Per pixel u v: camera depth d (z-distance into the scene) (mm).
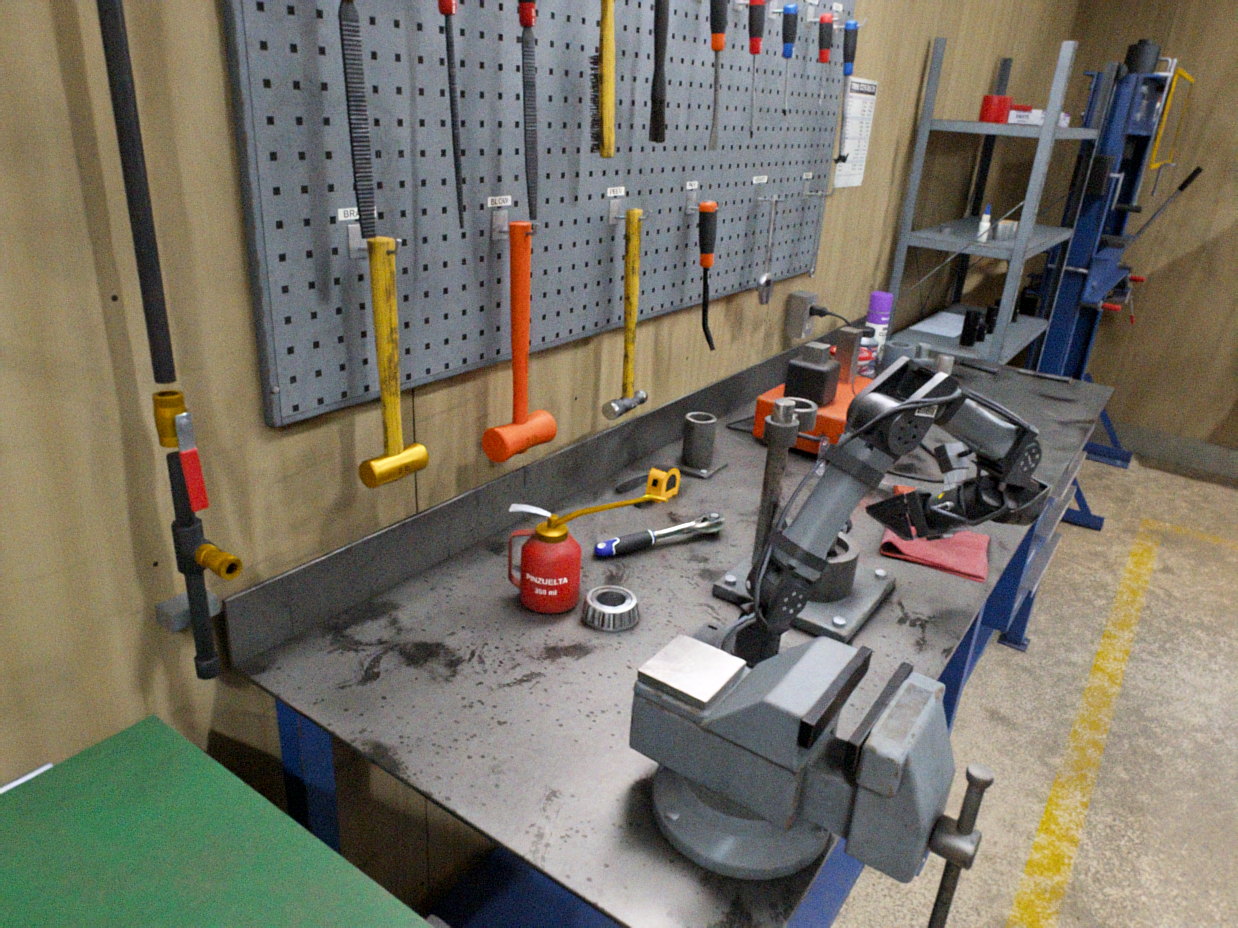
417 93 1134
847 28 2055
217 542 1095
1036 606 3160
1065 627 3041
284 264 1043
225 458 1071
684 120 1665
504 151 1293
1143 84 3255
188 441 947
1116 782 2339
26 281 840
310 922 791
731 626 1123
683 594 1364
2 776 952
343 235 1100
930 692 837
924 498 1355
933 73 2708
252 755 1238
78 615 973
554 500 1633
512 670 1160
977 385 2528
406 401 1296
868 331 2528
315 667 1139
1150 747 2480
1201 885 2037
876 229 2773
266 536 1154
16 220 819
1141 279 4232
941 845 806
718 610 1328
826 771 847
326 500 1221
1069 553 3566
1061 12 4030
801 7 1924
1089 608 3171
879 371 2599
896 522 1367
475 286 1320
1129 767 2397
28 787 915
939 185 3201
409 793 1565
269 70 961
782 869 874
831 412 1880
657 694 913
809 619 1284
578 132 1419
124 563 1001
